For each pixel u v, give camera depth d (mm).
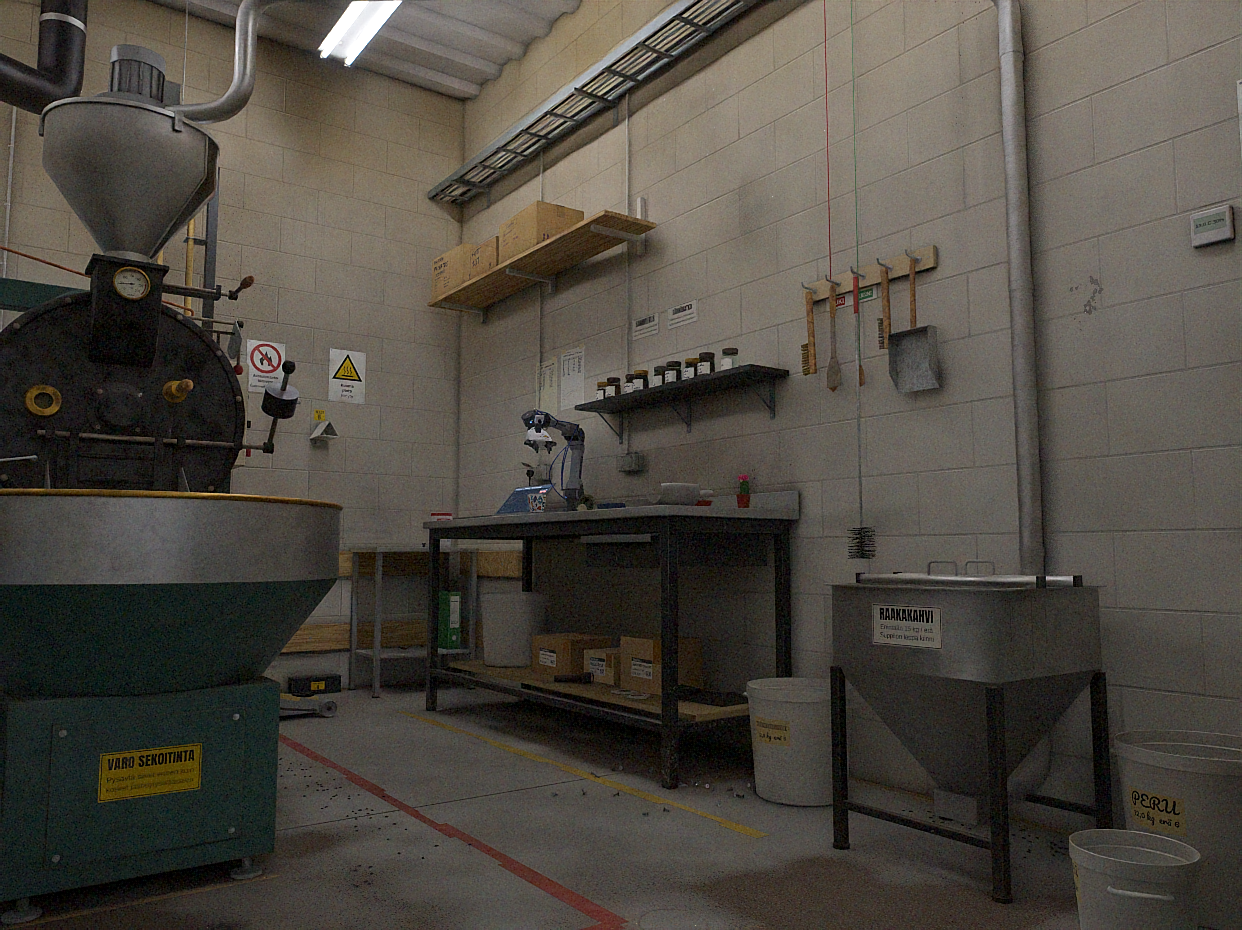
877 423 3076
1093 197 2525
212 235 4029
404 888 2054
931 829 2127
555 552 4664
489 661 4333
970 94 2858
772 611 3417
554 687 3711
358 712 4349
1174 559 2306
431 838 2416
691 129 3967
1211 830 1835
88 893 2021
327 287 5238
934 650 2149
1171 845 1724
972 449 2782
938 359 2897
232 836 2085
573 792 2886
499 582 5120
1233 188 2246
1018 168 2635
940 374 2888
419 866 2199
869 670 2302
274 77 5153
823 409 3271
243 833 2103
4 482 2555
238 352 3188
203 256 4860
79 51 4132
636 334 4203
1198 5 2334
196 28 4928
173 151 2647
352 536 5212
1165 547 2325
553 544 4684
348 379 5266
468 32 5021
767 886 2068
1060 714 2287
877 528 3051
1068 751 2495
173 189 2690
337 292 5270
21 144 4416
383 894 2017
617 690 3503
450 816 2620
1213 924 1832
